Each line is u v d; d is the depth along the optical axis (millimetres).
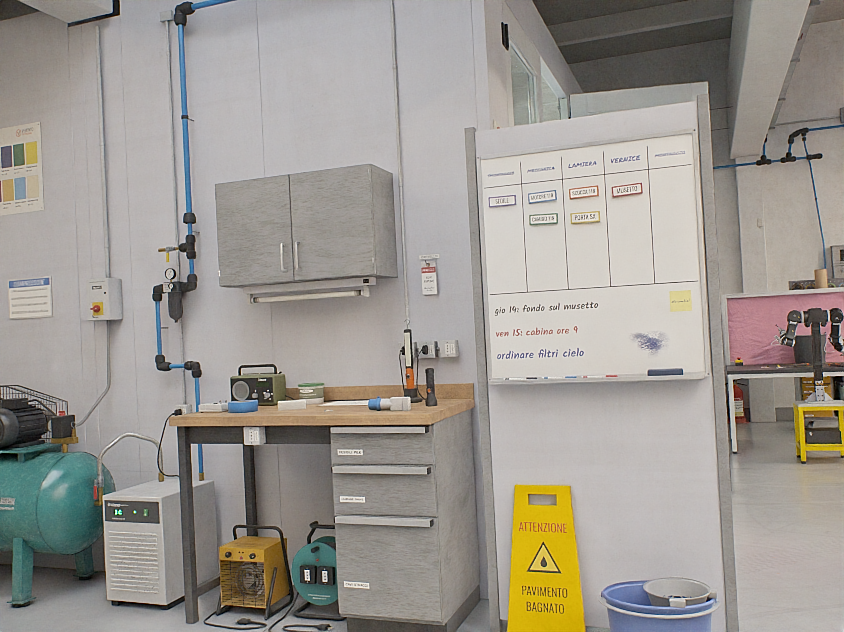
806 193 8725
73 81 4319
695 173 2830
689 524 2854
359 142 3724
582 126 2984
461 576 3247
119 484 4216
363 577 3108
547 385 3032
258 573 3573
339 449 3143
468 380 3540
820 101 8675
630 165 2913
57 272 4361
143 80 4157
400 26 3651
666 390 2881
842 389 7627
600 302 2952
